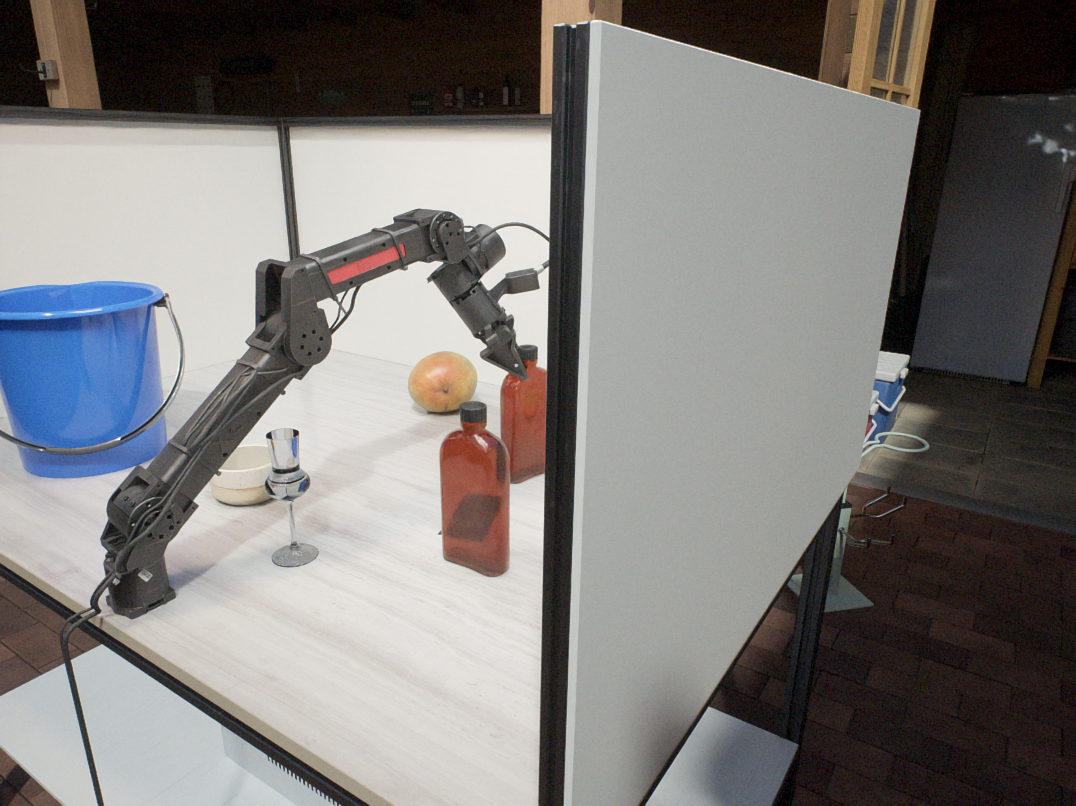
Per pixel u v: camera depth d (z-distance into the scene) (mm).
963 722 1797
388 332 1801
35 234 1412
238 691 727
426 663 769
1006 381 4367
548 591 448
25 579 941
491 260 1100
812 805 1565
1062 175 3905
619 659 509
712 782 1328
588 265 374
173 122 1567
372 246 952
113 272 1545
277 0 6264
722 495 635
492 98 6407
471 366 1472
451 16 6413
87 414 1151
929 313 4422
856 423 1145
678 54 407
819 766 1665
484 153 1512
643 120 388
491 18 6208
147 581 835
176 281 1662
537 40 6033
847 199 805
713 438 585
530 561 960
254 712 700
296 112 7736
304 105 7647
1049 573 2435
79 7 2456
